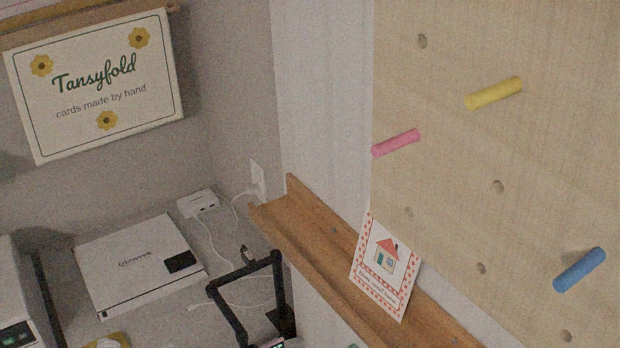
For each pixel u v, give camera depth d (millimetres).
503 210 474
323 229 875
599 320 411
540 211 436
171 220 1541
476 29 429
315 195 876
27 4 1150
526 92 407
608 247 384
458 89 472
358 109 688
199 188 1695
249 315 1274
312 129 813
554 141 399
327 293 749
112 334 1225
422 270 687
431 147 533
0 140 1274
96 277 1355
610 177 364
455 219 539
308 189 890
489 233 501
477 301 550
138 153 1520
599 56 339
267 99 1165
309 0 695
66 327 1242
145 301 1306
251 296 1324
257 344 1214
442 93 492
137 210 1607
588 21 336
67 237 1515
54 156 1285
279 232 851
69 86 1225
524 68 400
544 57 380
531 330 490
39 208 1423
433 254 592
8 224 1390
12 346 1069
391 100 563
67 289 1348
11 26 1143
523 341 505
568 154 391
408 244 629
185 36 1428
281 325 1239
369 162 709
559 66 371
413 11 486
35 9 1165
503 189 479
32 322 1072
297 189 909
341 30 658
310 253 830
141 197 1594
